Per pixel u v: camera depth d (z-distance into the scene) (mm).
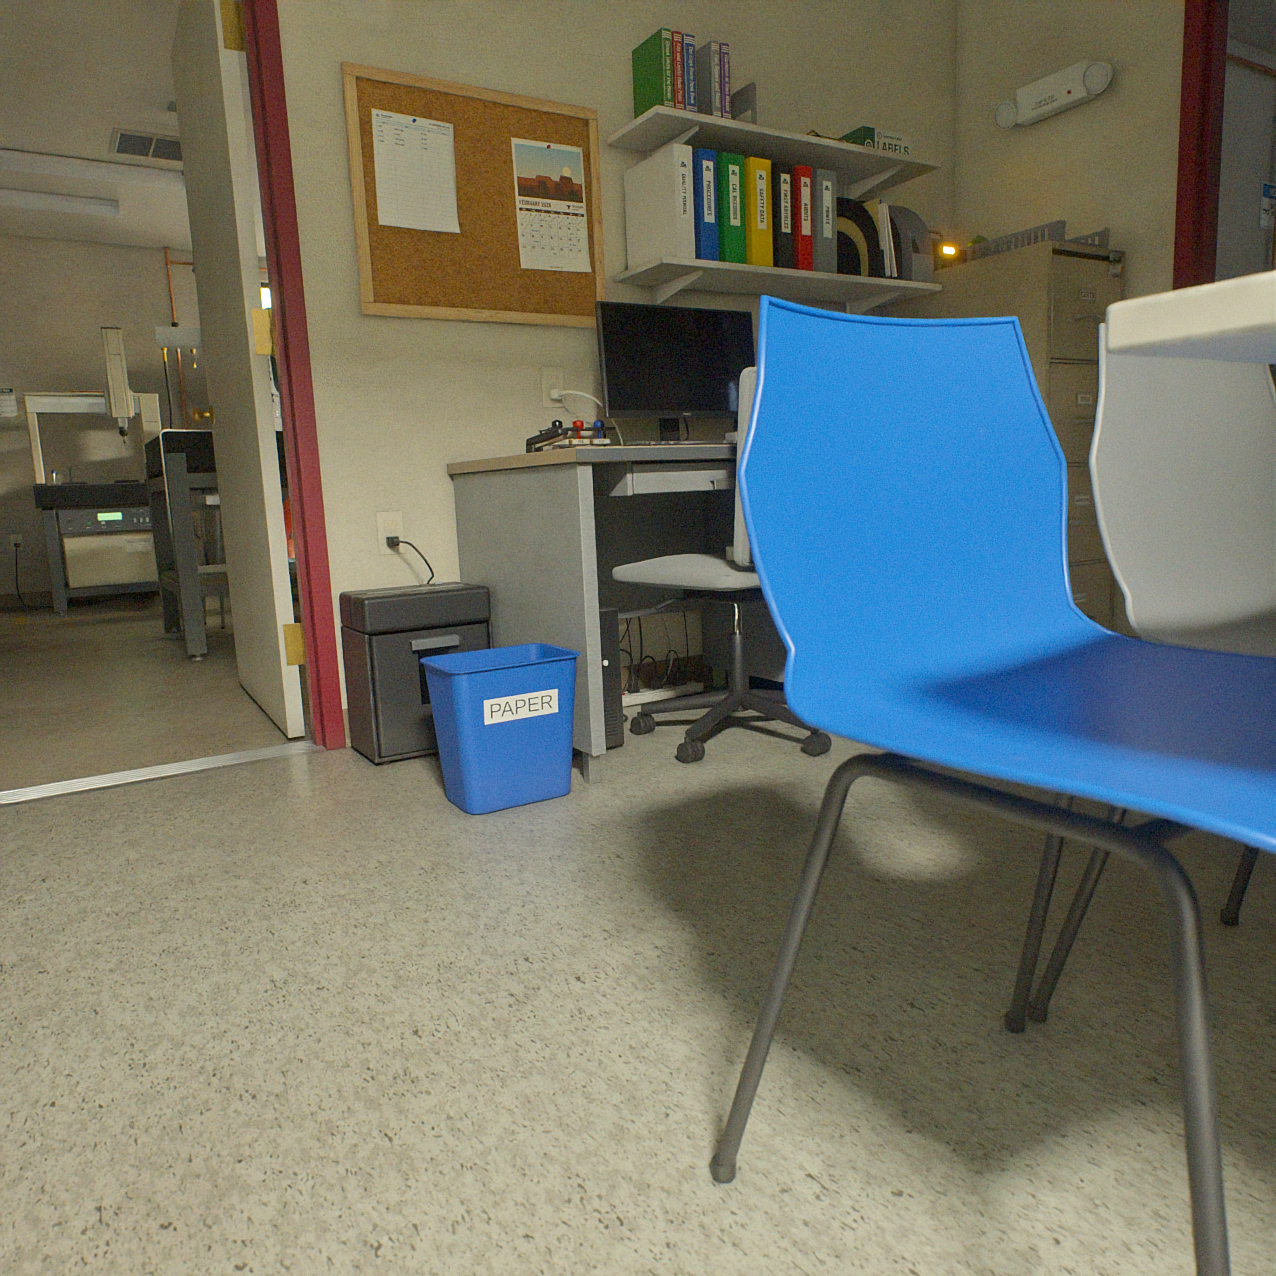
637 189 2757
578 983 1283
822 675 801
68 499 5961
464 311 2596
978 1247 819
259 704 3079
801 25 3107
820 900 1505
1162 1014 1154
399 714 2364
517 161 2638
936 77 3437
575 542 2071
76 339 6826
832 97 3203
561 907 1520
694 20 2900
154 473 4498
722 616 3027
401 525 2587
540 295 2715
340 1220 881
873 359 901
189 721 2957
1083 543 3076
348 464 2501
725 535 2965
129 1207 910
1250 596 1178
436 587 2466
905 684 852
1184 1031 544
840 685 805
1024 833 1747
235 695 3331
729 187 2695
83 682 3714
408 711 2376
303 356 2404
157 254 7033
